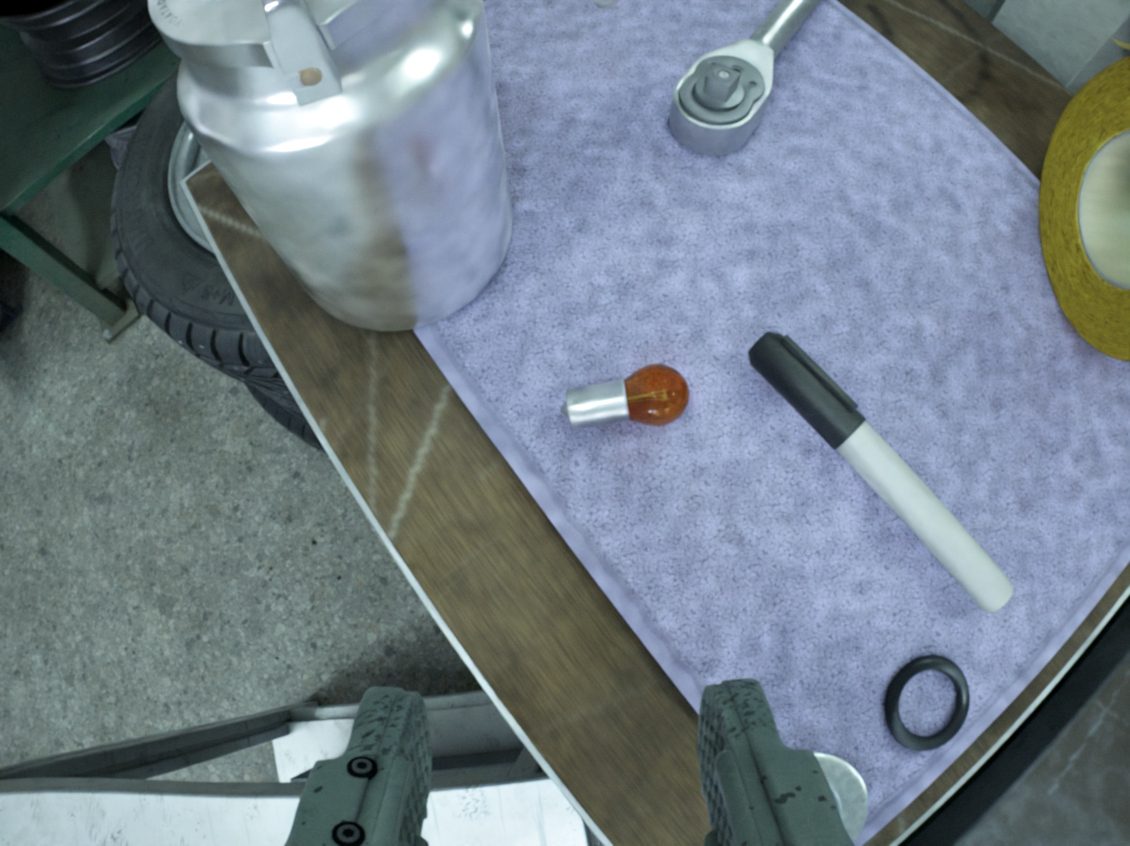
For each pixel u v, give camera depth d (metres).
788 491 0.246
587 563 0.243
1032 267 0.270
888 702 0.218
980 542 0.237
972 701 0.219
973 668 0.223
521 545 0.250
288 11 0.119
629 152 0.293
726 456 0.252
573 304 0.272
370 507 0.257
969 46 0.317
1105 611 0.228
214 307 0.637
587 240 0.280
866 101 0.299
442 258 0.229
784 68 0.306
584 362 0.265
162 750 0.590
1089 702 0.220
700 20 0.318
